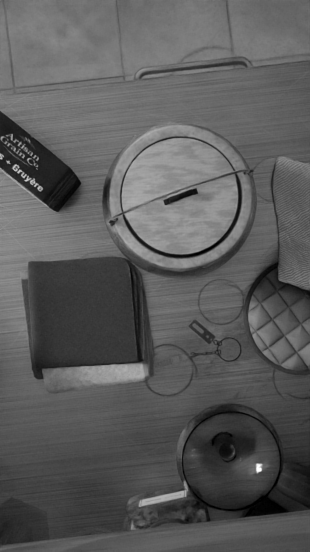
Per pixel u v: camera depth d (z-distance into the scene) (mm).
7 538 1543
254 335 1522
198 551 983
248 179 1367
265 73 1543
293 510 1543
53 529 1543
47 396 1543
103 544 983
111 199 1366
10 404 1543
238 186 1366
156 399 1543
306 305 1516
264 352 1523
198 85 1543
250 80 1543
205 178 1366
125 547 983
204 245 1366
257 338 1520
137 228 1366
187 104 1543
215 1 2403
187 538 983
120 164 1366
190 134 1366
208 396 1543
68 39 2403
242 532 983
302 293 1516
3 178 1543
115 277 1521
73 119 1543
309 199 1526
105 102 1543
